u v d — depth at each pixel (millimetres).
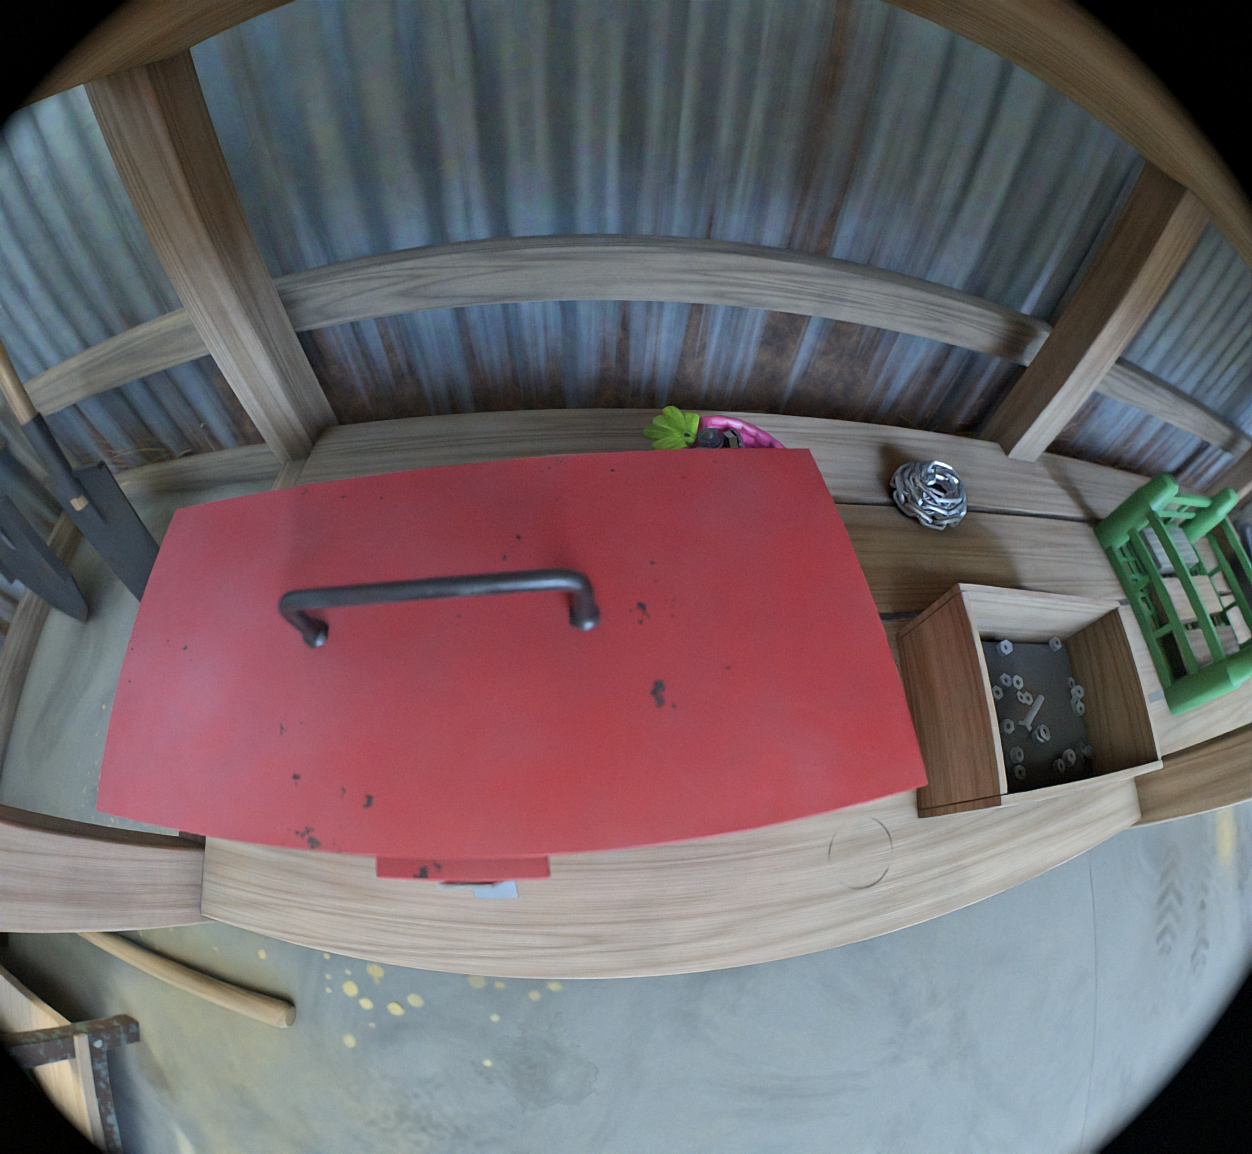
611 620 209
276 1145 241
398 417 703
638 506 240
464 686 193
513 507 239
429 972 403
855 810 316
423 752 178
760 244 472
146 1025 289
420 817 165
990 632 358
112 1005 287
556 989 402
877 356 601
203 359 535
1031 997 333
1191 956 268
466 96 318
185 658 192
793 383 679
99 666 553
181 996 329
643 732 185
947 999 360
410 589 172
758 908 283
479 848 160
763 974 406
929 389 652
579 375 658
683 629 207
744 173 403
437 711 187
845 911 277
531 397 691
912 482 449
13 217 207
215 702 182
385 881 287
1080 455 726
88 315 406
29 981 246
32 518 570
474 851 160
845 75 276
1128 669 272
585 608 194
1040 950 367
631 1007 392
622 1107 326
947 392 657
